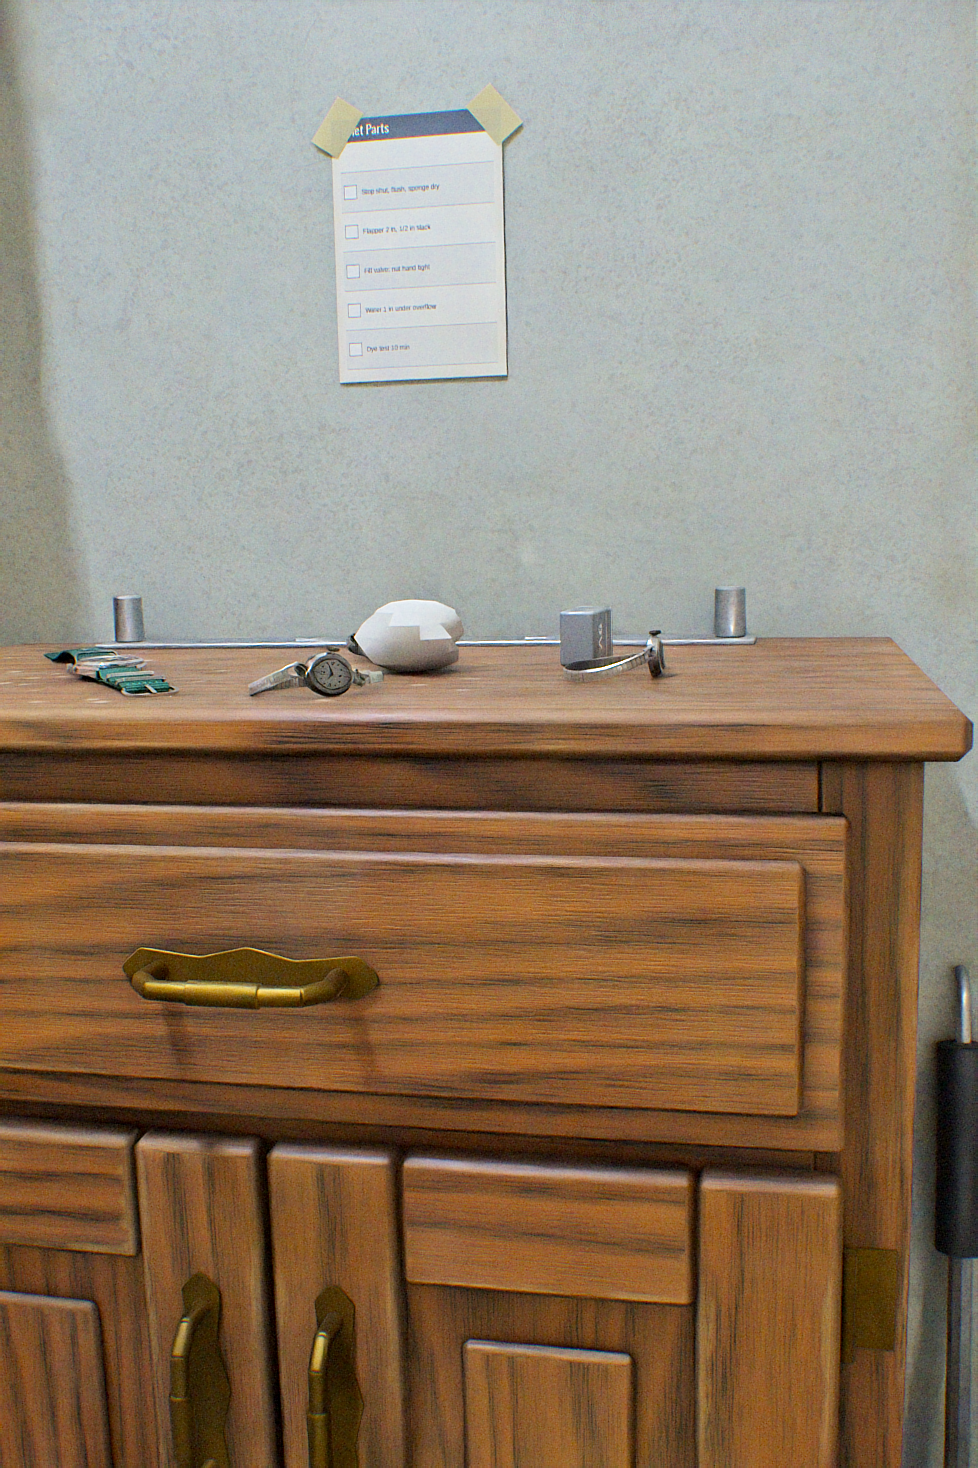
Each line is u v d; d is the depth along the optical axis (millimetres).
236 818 559
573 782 544
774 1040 523
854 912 530
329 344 842
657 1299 548
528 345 819
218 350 857
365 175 821
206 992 532
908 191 765
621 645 780
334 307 838
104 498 886
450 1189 558
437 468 841
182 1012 570
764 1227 534
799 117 770
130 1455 619
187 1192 583
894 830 523
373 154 819
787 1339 539
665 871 521
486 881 536
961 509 785
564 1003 537
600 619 677
